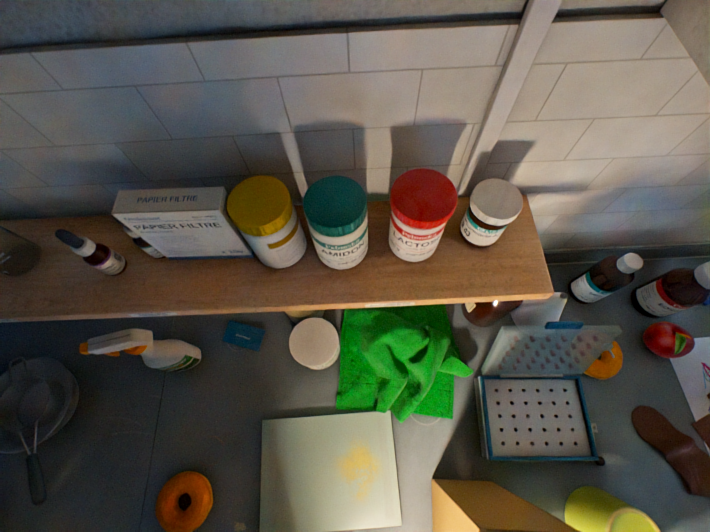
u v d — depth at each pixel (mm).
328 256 449
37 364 690
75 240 417
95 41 313
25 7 284
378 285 475
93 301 477
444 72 345
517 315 742
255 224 382
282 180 496
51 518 627
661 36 317
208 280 485
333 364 727
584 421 625
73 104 361
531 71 347
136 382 722
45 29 302
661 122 417
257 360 734
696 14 269
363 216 391
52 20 295
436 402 686
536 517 409
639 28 310
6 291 487
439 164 477
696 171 511
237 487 640
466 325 752
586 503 575
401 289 471
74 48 309
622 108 395
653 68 348
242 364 732
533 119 406
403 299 466
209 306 470
